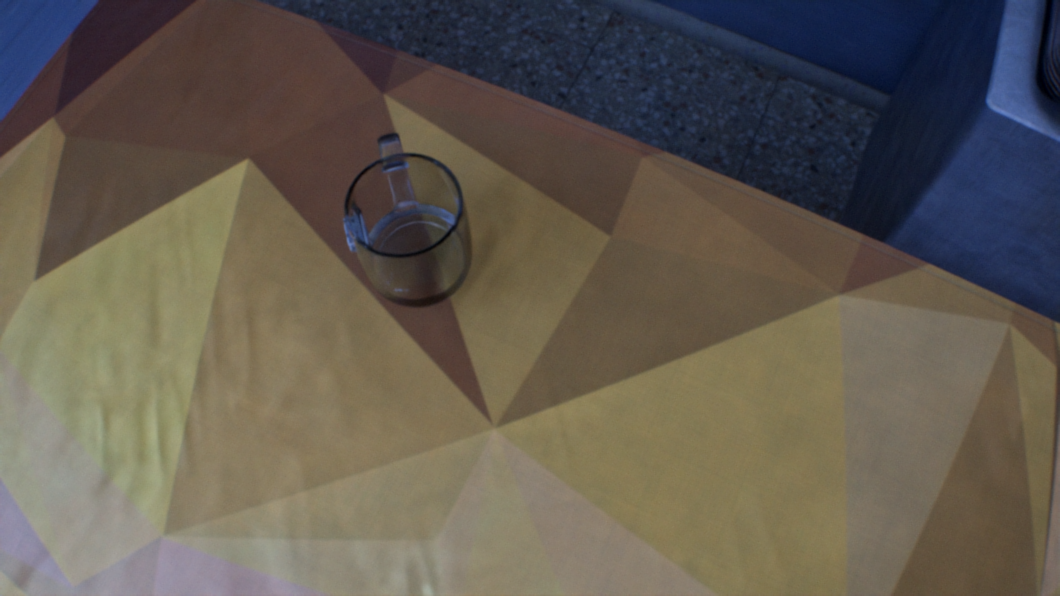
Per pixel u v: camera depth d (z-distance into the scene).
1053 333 0.671
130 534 0.621
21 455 0.645
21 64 1.530
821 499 0.624
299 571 0.611
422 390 0.664
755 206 0.721
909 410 0.649
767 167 1.789
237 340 0.682
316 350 0.678
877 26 1.635
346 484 0.636
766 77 1.881
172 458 0.644
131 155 0.754
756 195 0.725
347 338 0.681
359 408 0.659
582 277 0.698
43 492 0.633
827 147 1.807
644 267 0.701
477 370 0.669
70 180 0.746
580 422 0.652
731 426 0.648
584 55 1.909
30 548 0.616
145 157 0.753
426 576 0.609
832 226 0.713
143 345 0.681
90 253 0.716
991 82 0.813
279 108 0.769
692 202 0.723
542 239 0.712
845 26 1.678
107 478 0.638
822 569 0.604
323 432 0.652
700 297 0.690
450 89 0.772
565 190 0.729
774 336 0.676
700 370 0.666
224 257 0.711
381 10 1.973
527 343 0.677
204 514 0.627
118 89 0.785
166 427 0.654
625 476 0.635
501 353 0.674
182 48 0.801
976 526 0.611
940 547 0.606
